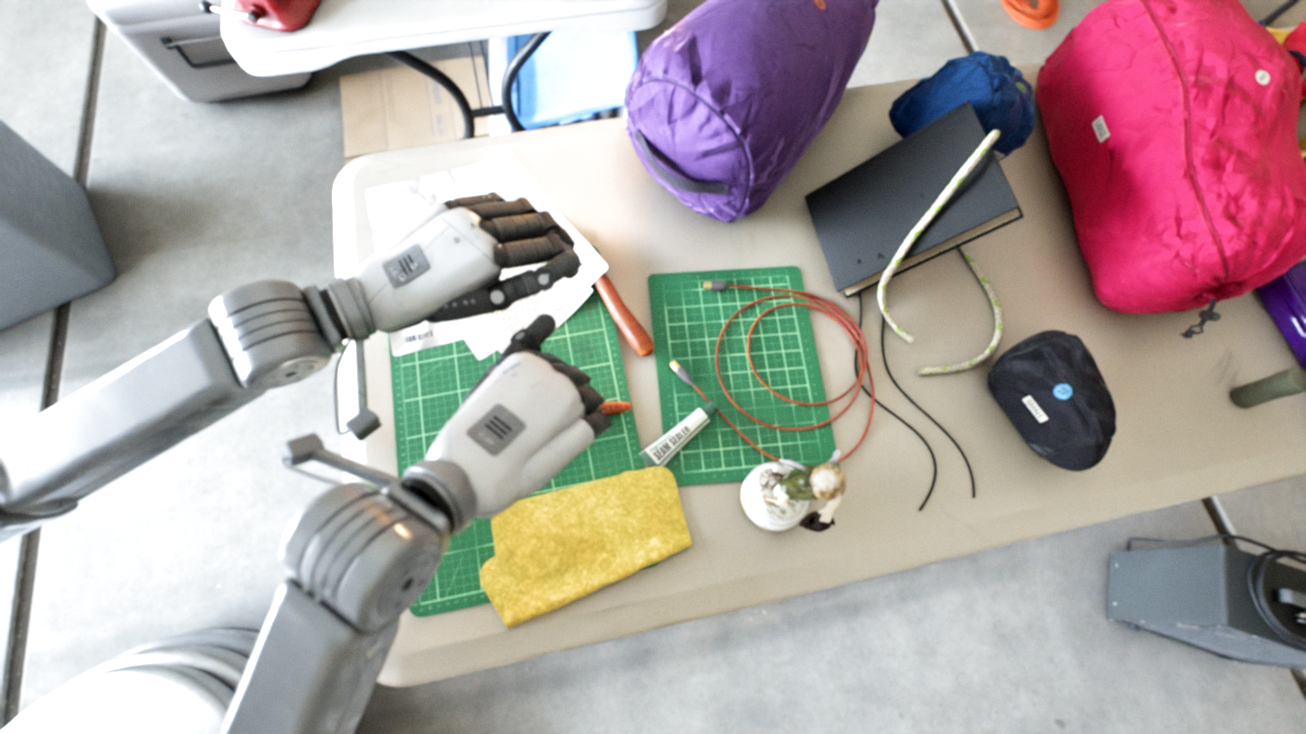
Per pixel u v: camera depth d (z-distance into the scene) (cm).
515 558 70.0
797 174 92.0
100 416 53.1
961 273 87.1
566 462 52.8
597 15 104.5
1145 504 77.3
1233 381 82.8
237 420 149.5
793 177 91.7
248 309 51.5
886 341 82.7
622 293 83.5
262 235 168.2
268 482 144.6
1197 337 85.0
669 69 71.0
